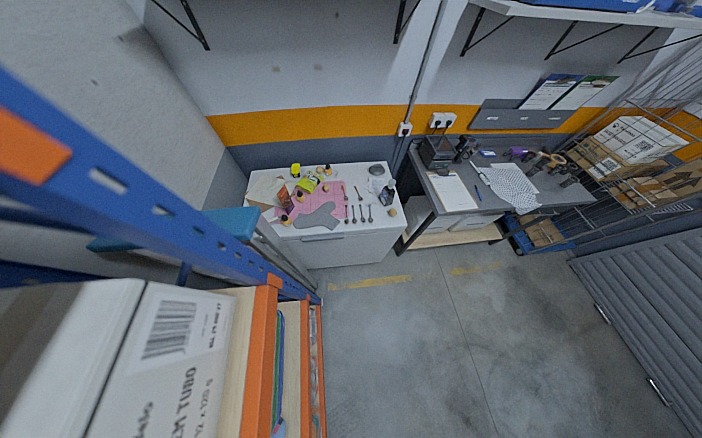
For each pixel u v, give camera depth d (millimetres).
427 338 1390
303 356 759
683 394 1101
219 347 325
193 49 651
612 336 1380
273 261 632
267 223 538
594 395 1186
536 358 1310
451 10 630
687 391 1086
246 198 1036
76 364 150
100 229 137
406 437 1091
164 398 211
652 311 1221
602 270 1480
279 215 978
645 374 1243
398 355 1331
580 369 1268
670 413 1125
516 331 1409
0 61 297
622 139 1006
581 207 1583
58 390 140
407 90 886
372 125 1051
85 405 142
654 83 932
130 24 532
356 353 1337
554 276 1649
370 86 854
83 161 110
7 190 91
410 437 1091
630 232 1342
